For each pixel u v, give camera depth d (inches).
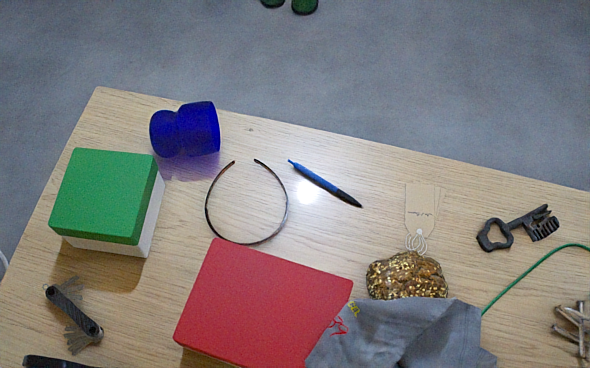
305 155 33.41
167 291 29.48
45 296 29.23
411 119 76.30
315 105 77.28
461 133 75.31
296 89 78.58
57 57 81.91
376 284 28.65
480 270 30.06
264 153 33.47
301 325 25.96
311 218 31.51
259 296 26.61
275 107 77.11
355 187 32.43
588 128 76.02
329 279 27.01
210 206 31.84
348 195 31.76
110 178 28.67
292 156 33.38
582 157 73.72
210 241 30.84
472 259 30.36
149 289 29.52
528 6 87.40
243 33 83.64
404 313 25.83
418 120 76.23
